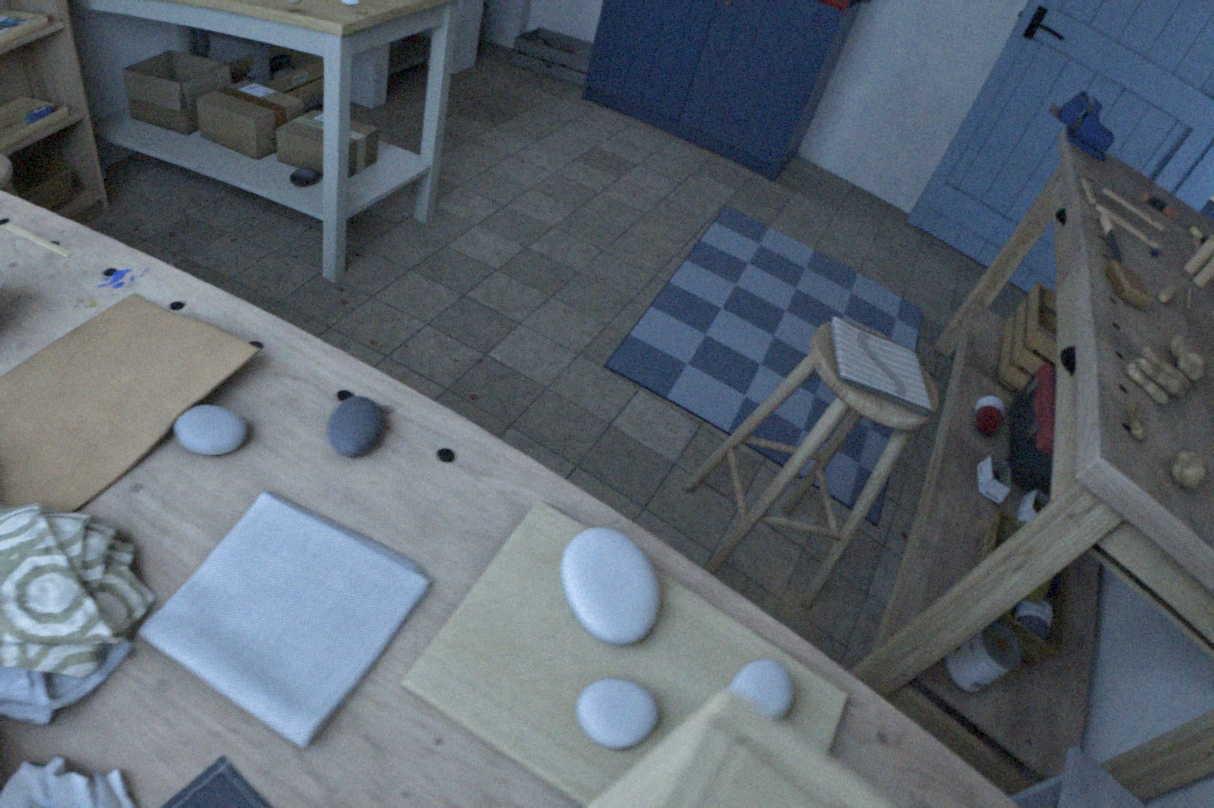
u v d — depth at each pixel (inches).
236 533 24.25
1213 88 51.75
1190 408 28.84
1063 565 31.92
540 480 25.51
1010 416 62.07
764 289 85.99
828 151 105.43
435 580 23.52
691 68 97.73
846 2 74.04
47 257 33.03
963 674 46.15
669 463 70.23
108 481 25.50
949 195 91.33
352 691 21.72
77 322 30.28
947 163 88.02
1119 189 45.91
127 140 89.11
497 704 21.06
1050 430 52.15
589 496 25.17
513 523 24.59
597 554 21.97
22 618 20.02
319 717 20.71
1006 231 88.06
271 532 24.27
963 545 53.72
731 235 92.57
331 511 24.89
